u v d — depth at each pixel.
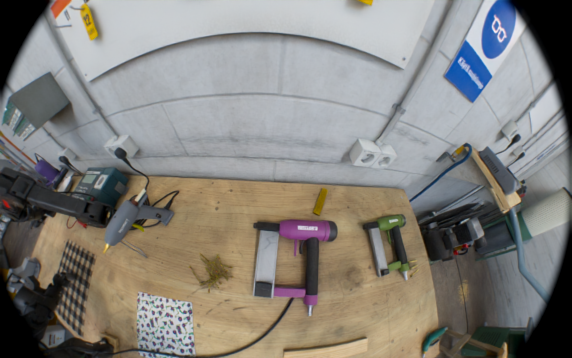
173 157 0.407
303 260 0.356
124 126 0.270
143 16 0.081
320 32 0.147
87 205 0.206
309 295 0.276
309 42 0.170
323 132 0.338
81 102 0.152
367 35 0.136
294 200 0.462
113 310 0.167
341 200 0.476
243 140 0.363
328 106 0.276
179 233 0.358
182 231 0.363
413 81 0.188
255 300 0.286
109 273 0.226
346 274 0.335
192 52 0.168
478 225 0.451
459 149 0.277
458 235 0.567
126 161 0.320
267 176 0.504
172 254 0.319
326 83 0.232
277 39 0.167
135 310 0.196
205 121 0.305
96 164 0.396
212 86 0.233
